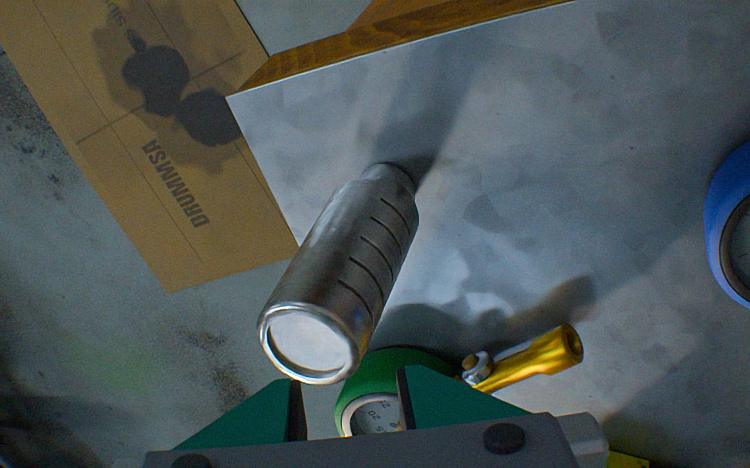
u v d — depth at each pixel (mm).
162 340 1839
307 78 272
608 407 317
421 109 266
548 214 274
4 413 2369
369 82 266
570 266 283
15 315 2001
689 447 316
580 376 311
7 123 1597
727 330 276
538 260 286
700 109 233
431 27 257
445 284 305
